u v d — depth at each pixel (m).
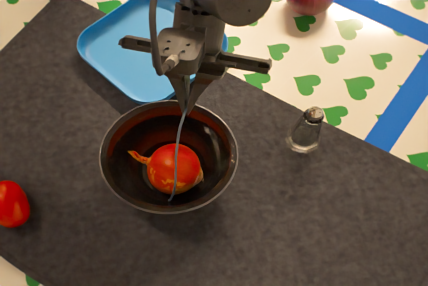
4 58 0.911
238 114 0.876
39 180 0.839
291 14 0.944
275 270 0.792
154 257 0.799
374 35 0.930
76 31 0.928
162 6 0.943
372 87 0.896
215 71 0.697
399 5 0.950
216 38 0.678
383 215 0.820
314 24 0.937
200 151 0.841
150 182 0.835
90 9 0.943
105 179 0.759
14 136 0.864
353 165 0.846
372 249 0.802
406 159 0.854
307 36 0.929
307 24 0.937
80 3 0.947
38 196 0.830
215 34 0.673
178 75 0.700
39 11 0.942
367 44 0.924
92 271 0.792
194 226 0.814
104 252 0.801
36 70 0.903
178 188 0.776
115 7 0.950
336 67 0.909
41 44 0.920
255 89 0.891
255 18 0.613
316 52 0.919
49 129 0.868
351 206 0.824
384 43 0.924
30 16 0.944
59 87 0.893
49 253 0.801
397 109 0.883
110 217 0.819
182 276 0.789
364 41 0.926
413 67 0.909
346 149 0.855
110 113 0.877
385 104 0.886
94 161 0.849
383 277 0.789
